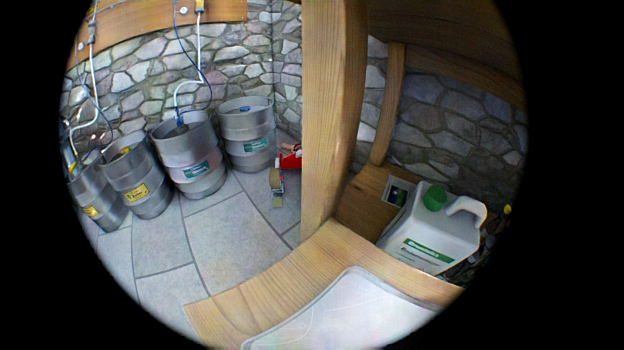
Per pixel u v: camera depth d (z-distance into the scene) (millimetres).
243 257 402
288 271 138
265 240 485
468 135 301
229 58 938
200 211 572
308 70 180
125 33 341
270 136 871
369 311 62
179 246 366
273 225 556
